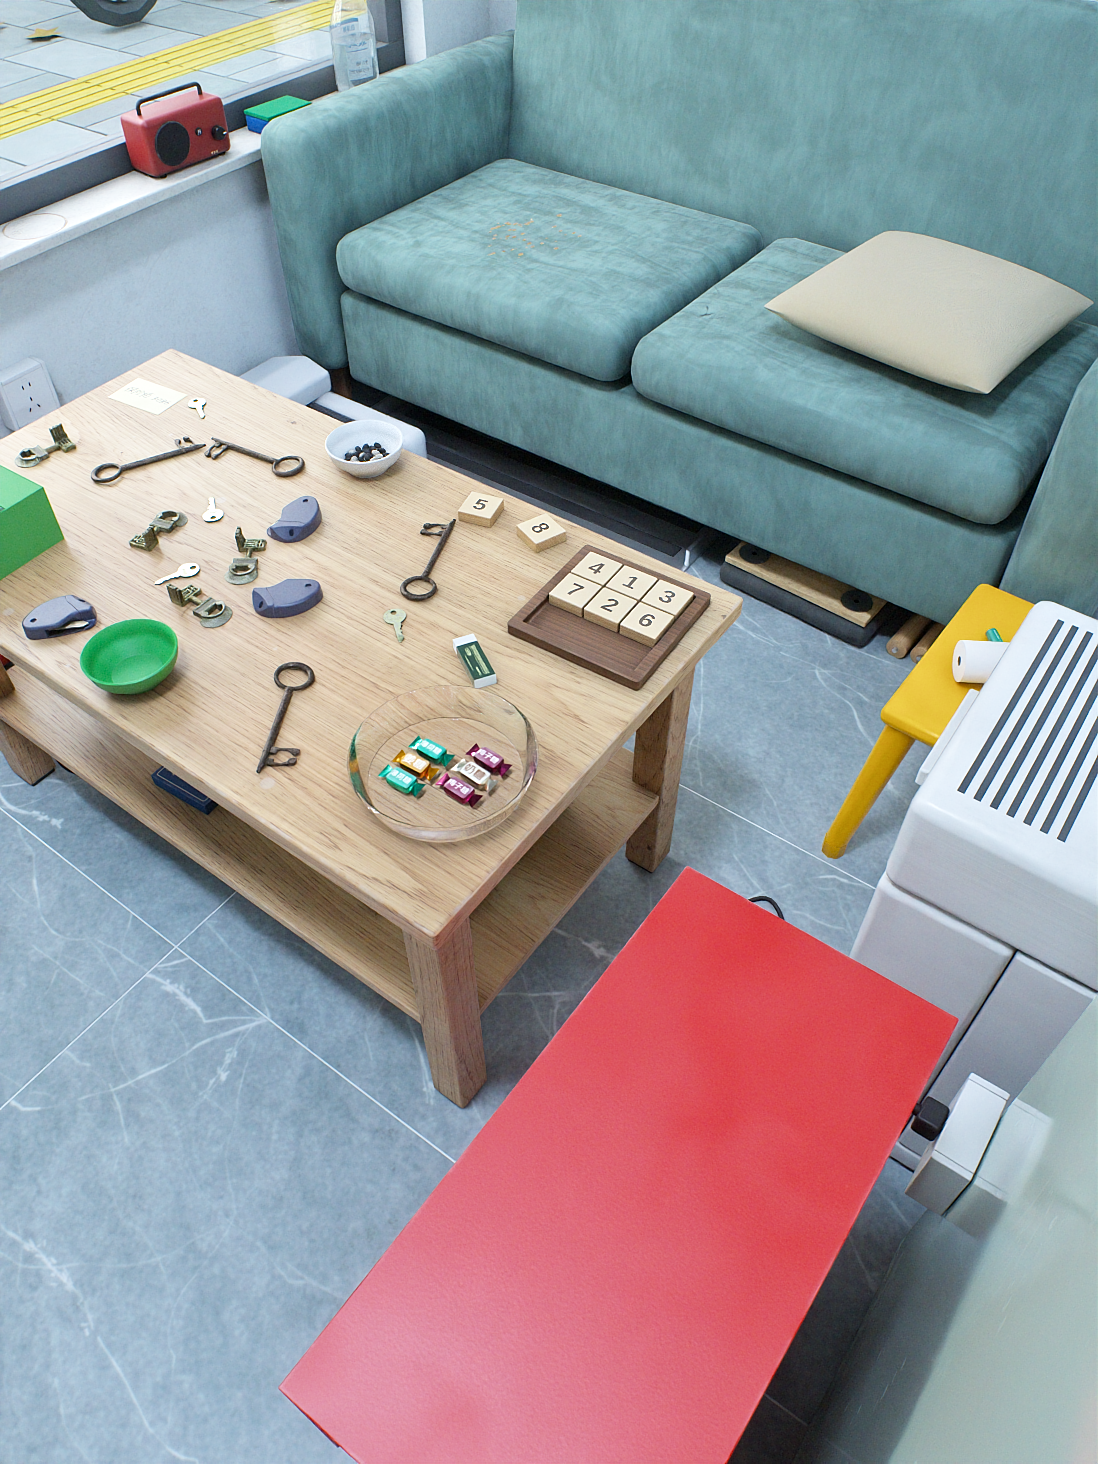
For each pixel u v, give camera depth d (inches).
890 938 36.27
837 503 60.52
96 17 156.22
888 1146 24.53
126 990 51.29
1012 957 33.67
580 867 48.13
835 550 62.63
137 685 38.85
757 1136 24.72
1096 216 62.15
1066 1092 24.54
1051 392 57.51
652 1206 23.66
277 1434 38.93
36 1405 39.44
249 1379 40.16
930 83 63.86
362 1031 49.91
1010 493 53.56
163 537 46.51
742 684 65.15
